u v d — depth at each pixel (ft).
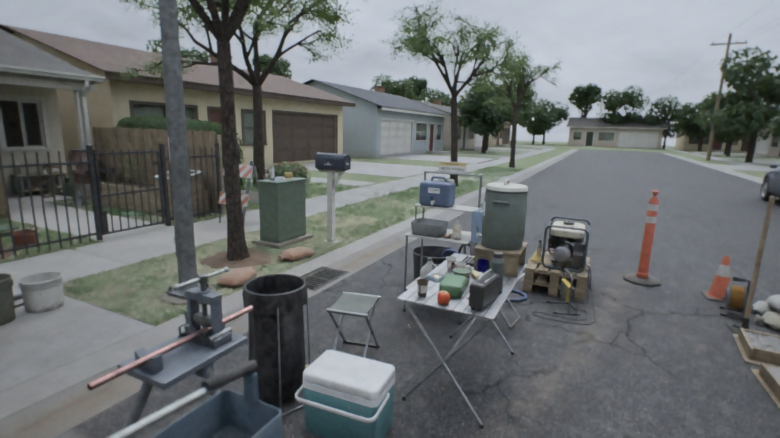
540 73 67.882
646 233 15.787
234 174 16.510
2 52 29.499
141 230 21.488
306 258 17.828
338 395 7.225
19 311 12.066
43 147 31.709
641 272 16.063
